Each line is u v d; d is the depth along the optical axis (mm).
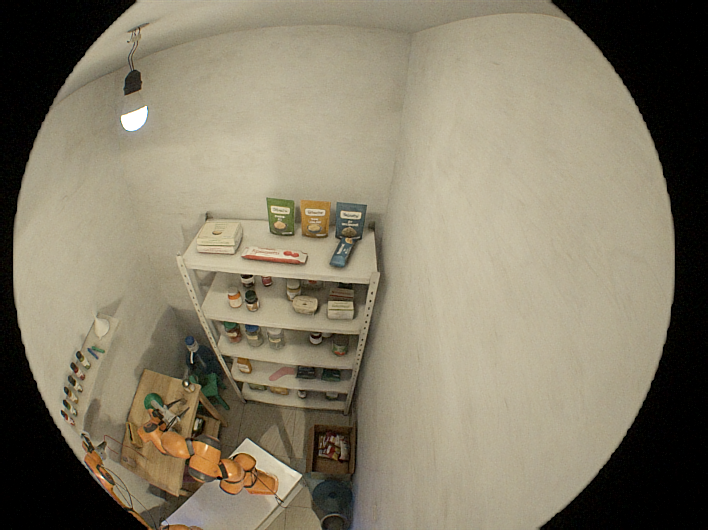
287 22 774
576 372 182
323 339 1826
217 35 874
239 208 1470
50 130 500
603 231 168
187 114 1122
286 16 632
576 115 182
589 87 143
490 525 193
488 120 390
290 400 2186
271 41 925
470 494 288
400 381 861
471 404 385
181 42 806
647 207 102
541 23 169
